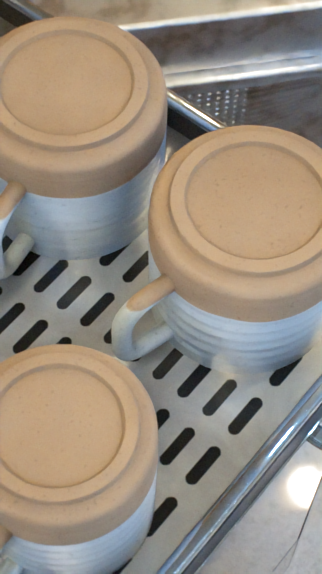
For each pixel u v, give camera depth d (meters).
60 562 0.529
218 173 0.574
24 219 0.625
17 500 0.486
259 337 0.583
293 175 0.574
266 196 0.568
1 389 0.505
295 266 0.548
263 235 0.557
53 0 1.356
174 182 0.568
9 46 0.604
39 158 0.577
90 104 0.590
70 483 0.488
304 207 0.565
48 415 0.502
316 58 1.439
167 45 1.373
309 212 0.564
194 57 1.400
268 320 0.567
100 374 0.509
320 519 1.117
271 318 0.566
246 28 1.371
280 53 1.420
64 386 0.509
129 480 0.492
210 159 0.577
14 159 0.580
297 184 0.571
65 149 0.576
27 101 0.590
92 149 0.579
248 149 0.581
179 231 0.555
